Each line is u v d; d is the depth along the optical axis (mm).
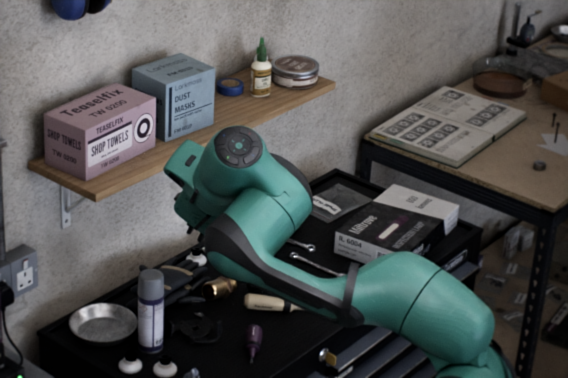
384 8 3496
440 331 1749
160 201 2994
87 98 2630
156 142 2714
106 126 2546
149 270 2636
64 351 2671
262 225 1836
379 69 3574
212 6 2920
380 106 3641
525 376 3454
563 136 3616
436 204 3187
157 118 2711
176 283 2829
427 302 1756
